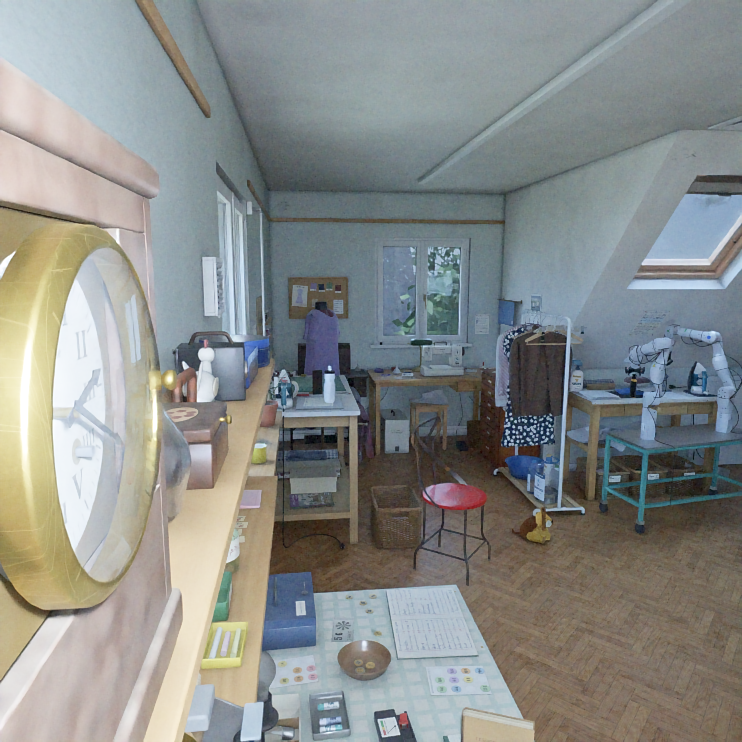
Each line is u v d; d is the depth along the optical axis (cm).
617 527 412.6
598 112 292.6
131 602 29.6
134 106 103.9
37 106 18.7
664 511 440.1
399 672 152.6
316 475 418.2
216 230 205.9
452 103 277.2
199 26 176.8
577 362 476.4
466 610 180.5
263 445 256.9
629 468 470.1
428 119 306.7
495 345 630.8
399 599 185.2
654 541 391.4
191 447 66.9
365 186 553.0
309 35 197.1
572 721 235.1
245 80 244.1
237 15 181.7
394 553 374.2
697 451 496.0
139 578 31.1
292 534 400.8
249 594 110.6
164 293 124.5
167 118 130.4
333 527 411.8
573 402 485.5
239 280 322.4
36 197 19.6
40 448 16.2
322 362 503.3
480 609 312.6
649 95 264.0
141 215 32.8
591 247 429.9
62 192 21.8
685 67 227.5
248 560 123.5
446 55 215.3
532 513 436.1
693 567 357.2
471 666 154.8
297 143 365.5
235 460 78.2
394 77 239.9
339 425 374.5
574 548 381.3
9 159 17.8
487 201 604.8
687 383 475.5
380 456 568.8
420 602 183.5
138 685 30.2
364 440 409.5
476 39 200.3
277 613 163.4
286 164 438.3
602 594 327.2
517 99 270.5
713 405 460.8
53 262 17.8
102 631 25.3
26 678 18.7
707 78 240.5
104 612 25.6
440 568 355.4
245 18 183.9
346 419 374.4
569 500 441.2
